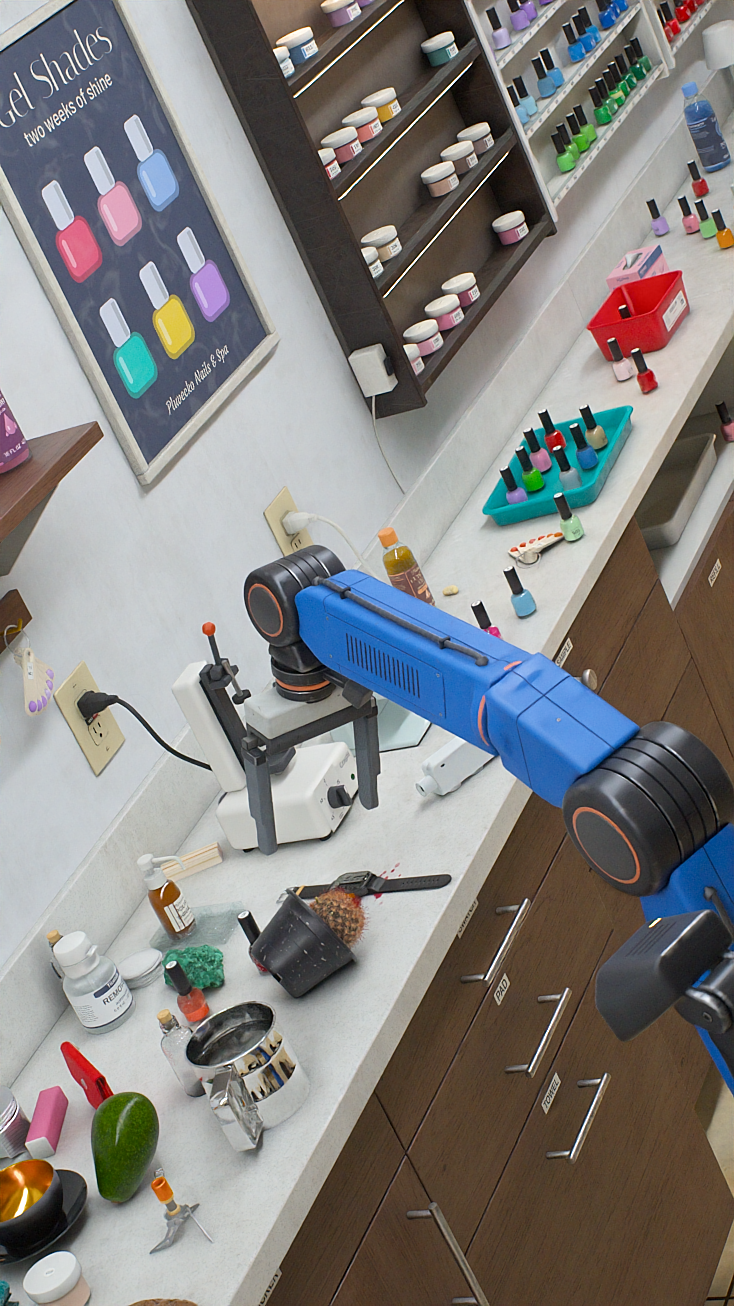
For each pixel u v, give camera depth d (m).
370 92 3.843
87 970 2.688
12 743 2.822
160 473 3.178
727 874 2.055
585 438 3.899
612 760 2.054
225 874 2.928
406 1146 2.523
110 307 3.130
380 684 2.268
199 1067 2.373
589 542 3.528
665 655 3.658
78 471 3.023
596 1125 2.907
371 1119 2.472
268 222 3.526
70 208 3.089
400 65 3.951
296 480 3.473
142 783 3.018
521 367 4.143
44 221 3.035
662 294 4.257
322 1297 2.341
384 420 3.729
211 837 3.035
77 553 2.993
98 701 2.920
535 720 2.093
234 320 3.387
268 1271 2.233
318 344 3.592
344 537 3.411
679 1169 3.089
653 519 4.066
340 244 3.548
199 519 3.240
